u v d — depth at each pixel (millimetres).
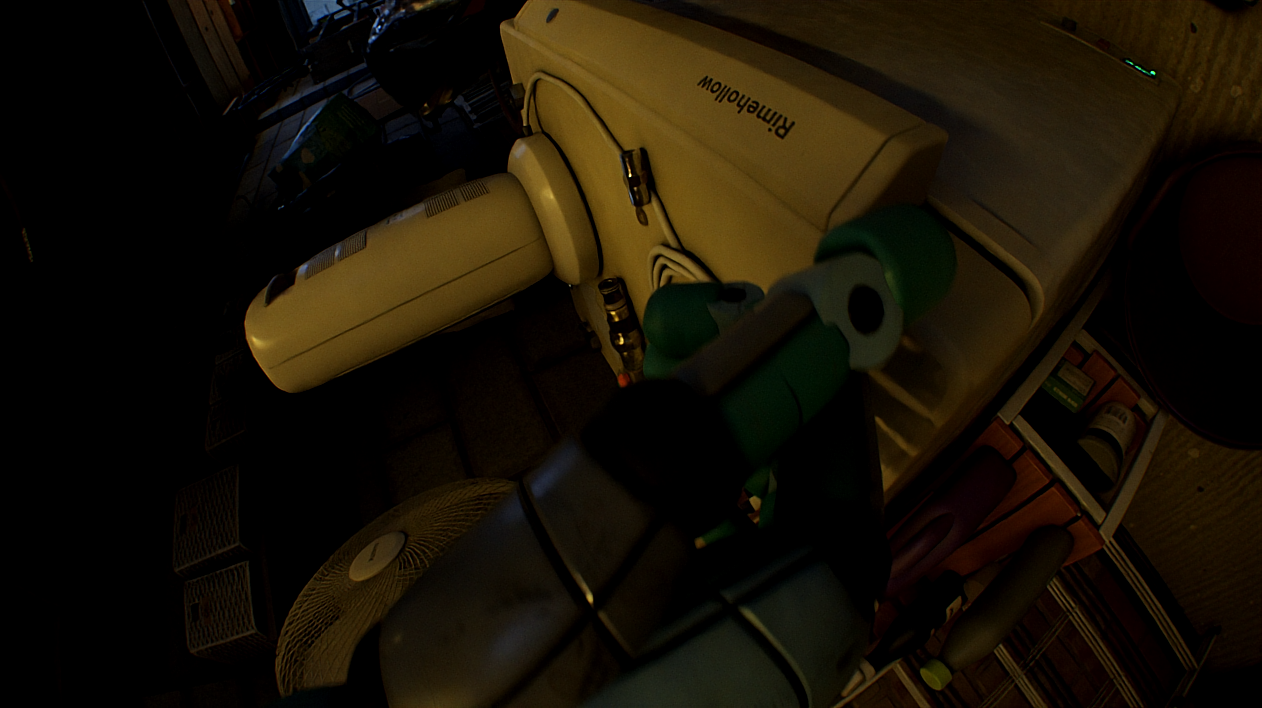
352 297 426
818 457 75
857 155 167
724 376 68
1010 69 292
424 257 442
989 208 181
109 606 685
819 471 72
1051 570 326
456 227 451
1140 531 563
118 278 1172
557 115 436
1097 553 629
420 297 451
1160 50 334
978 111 243
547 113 465
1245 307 304
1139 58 355
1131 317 398
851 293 73
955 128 230
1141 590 474
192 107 2062
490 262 467
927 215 81
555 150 471
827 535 62
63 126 966
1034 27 391
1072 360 490
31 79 766
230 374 1007
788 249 200
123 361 534
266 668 712
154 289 1545
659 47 265
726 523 138
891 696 601
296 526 867
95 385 604
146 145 1518
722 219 243
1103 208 174
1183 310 397
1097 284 518
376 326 443
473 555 56
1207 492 393
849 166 169
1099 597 565
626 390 69
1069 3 448
